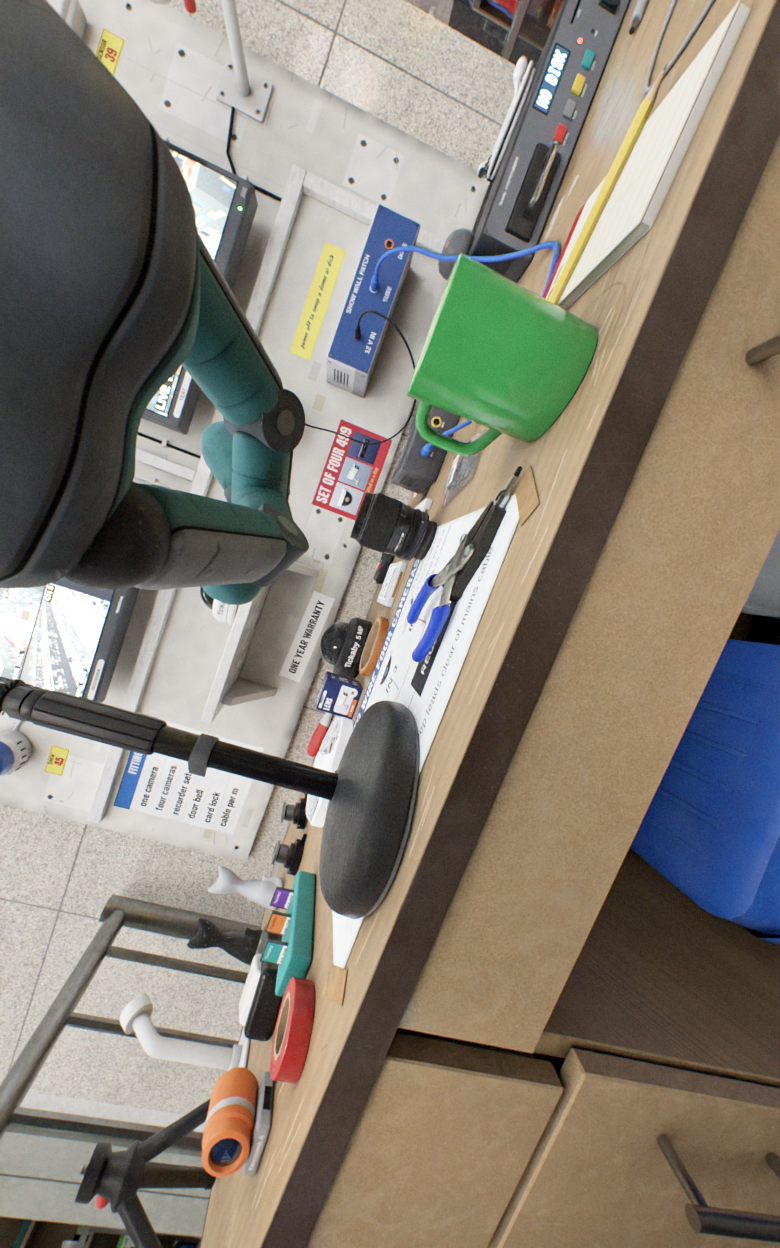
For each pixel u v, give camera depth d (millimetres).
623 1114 266
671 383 196
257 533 91
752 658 413
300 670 790
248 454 115
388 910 239
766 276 198
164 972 874
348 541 764
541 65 438
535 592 204
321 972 317
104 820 794
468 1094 253
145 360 51
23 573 51
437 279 714
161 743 288
